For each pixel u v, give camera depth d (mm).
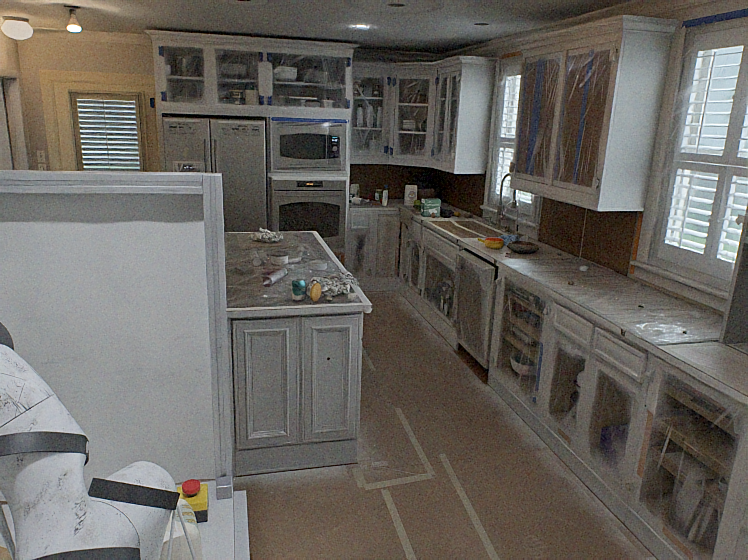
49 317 1239
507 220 5000
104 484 765
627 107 3136
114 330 1286
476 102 5188
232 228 5520
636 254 3433
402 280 6114
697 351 2374
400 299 5942
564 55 3539
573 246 4060
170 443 1383
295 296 2834
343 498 2801
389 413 3630
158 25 4911
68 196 1186
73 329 1259
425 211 5432
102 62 5548
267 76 5323
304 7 3865
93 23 4931
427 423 3524
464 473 3035
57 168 5690
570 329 3035
